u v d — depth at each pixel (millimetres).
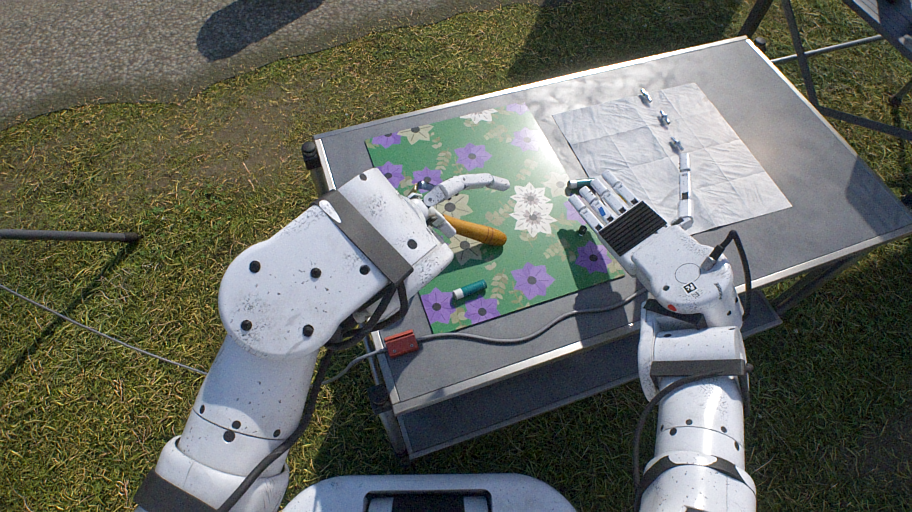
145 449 1180
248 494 335
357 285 344
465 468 1172
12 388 1242
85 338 1305
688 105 922
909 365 1315
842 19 2026
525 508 793
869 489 1160
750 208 811
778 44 1944
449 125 882
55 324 1327
